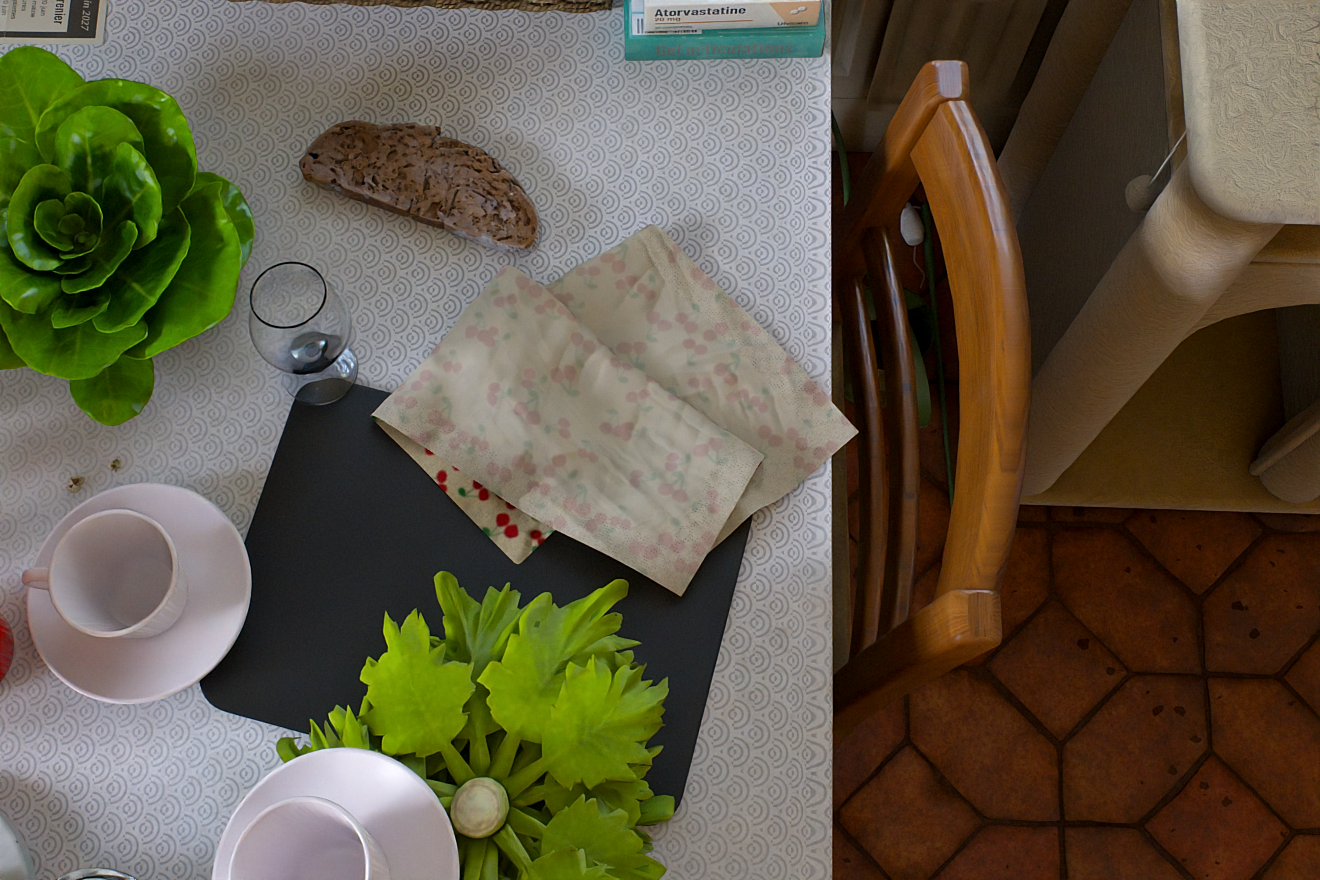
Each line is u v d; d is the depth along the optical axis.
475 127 1.207
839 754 1.831
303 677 1.079
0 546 1.109
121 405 1.102
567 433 1.115
